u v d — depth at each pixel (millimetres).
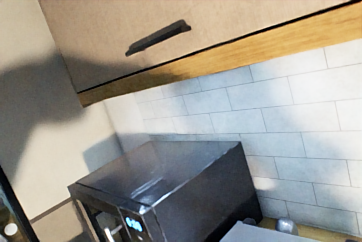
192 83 947
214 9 492
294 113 728
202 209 741
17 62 1228
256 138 848
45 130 1296
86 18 799
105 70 837
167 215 667
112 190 809
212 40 522
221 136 949
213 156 804
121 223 734
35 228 1251
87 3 765
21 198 1220
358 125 626
